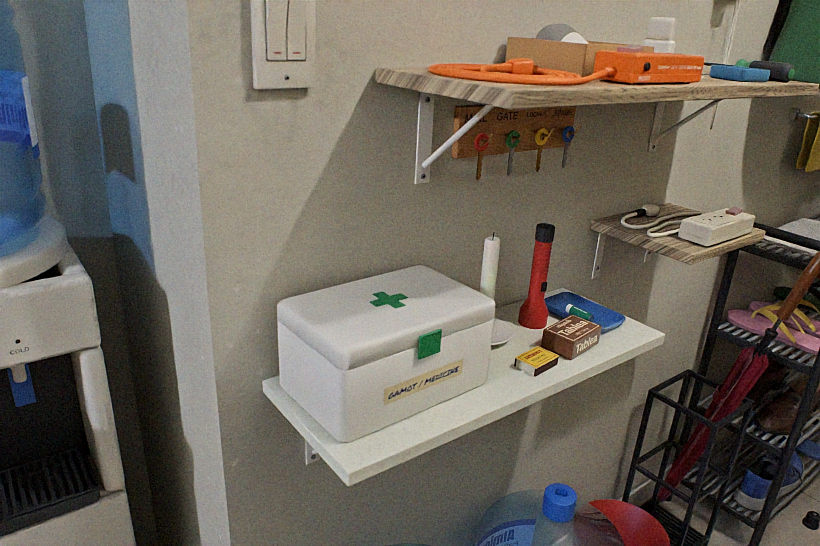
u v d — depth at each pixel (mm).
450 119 833
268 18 627
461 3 780
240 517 848
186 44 608
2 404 859
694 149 1238
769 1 1227
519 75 653
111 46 855
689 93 746
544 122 928
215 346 735
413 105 789
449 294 776
